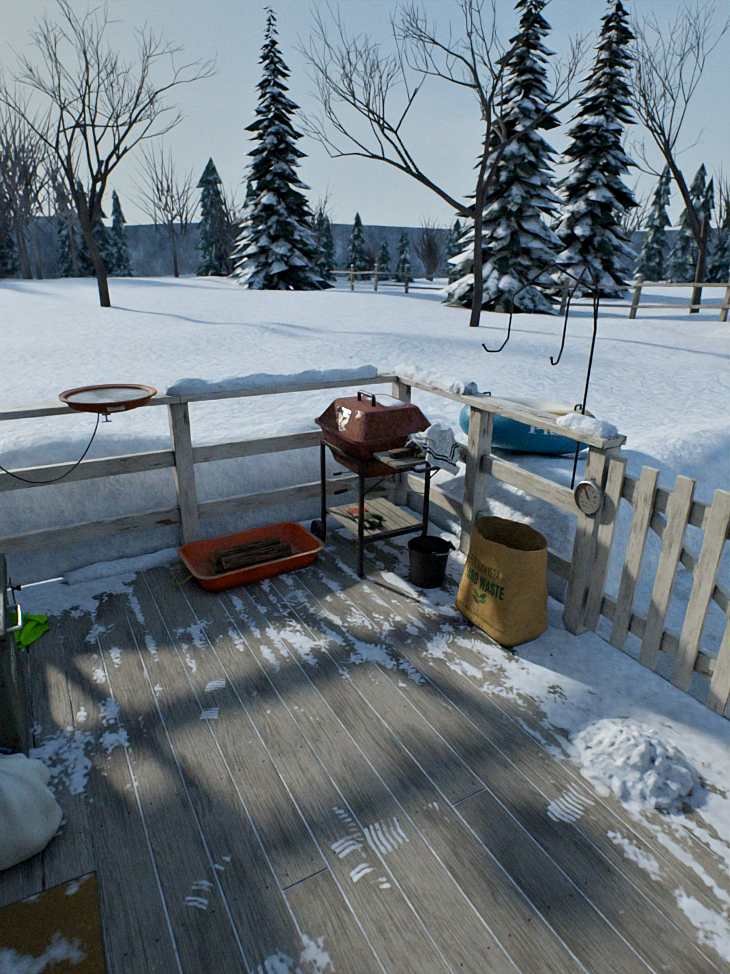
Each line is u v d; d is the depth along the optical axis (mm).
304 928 1514
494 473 3051
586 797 1893
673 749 2044
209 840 1736
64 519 3114
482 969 1431
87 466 2932
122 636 2652
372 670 2459
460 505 3346
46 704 2249
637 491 2322
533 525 3101
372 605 2916
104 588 3028
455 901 1581
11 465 3111
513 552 2492
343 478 3687
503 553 2518
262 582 3105
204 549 3280
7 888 1598
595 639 2680
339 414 3108
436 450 2794
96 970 1412
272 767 1986
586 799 1885
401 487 3892
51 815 1688
